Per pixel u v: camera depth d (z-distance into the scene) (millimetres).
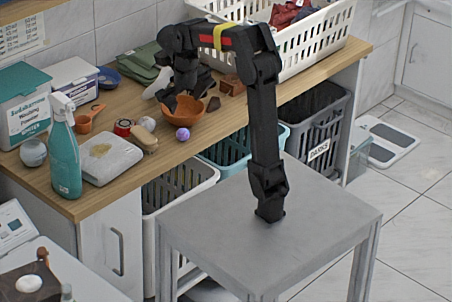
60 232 2244
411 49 4082
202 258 2021
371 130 4031
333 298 3181
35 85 2328
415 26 4063
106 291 1972
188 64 2173
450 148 3979
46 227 2286
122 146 2325
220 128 2482
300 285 3229
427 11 3988
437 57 4049
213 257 1998
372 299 3185
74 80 2484
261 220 2109
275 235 2067
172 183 2806
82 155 2287
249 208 2144
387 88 4269
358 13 3773
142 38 2832
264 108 1979
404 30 4115
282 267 1979
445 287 3249
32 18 2460
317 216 2129
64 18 2551
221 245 2031
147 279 2599
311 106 3194
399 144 3947
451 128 4112
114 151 2305
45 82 2351
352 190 3702
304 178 2251
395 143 3954
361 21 3820
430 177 3795
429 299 3195
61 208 2182
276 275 1957
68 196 2191
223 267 1972
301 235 2070
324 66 2787
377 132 4020
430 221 3555
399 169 3835
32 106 2352
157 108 2554
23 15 2187
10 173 2293
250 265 1981
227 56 2663
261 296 1938
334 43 2817
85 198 2207
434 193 3706
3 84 2324
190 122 2436
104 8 2653
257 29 1960
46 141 2400
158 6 2826
